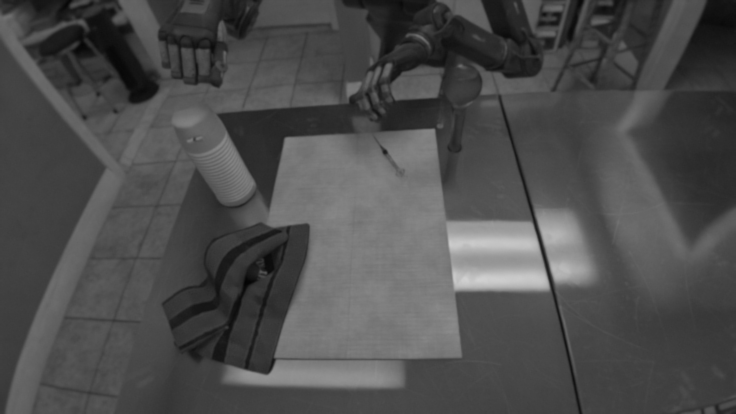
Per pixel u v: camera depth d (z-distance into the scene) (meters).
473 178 0.637
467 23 0.736
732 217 0.535
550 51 2.310
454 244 0.567
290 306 0.531
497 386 0.445
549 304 0.497
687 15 1.576
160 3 2.383
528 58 0.821
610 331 0.465
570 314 0.485
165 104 2.426
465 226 0.583
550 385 0.437
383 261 0.558
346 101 2.231
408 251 0.563
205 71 0.480
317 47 2.621
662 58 1.786
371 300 0.524
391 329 0.497
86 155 1.771
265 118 0.789
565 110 0.712
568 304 0.494
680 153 0.622
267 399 0.463
